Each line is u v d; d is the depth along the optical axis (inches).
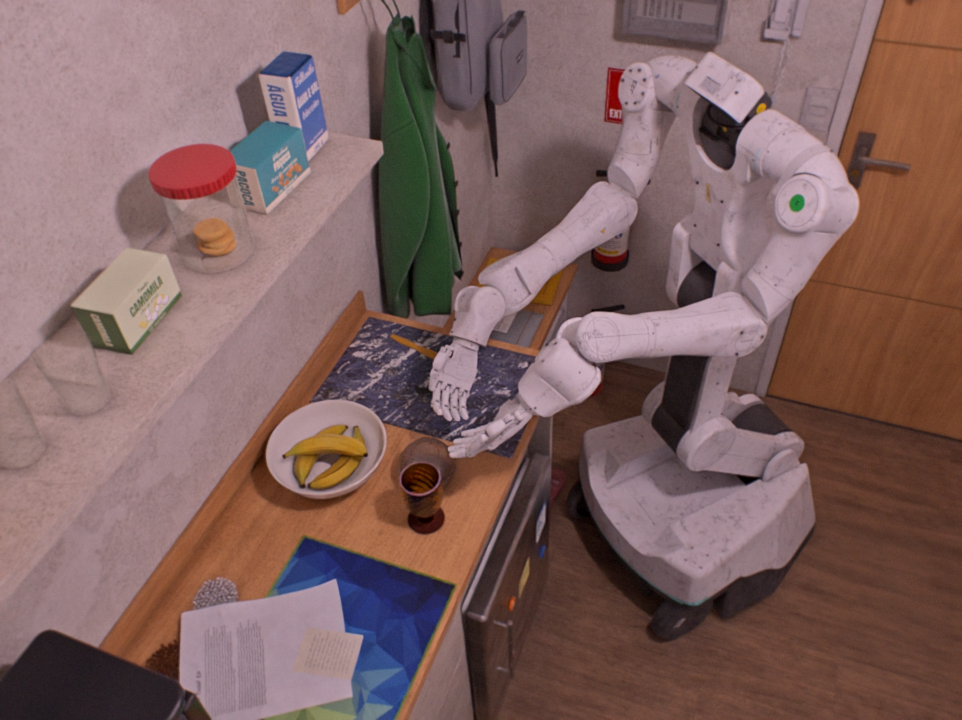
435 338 77.78
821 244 54.41
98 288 43.09
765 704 87.75
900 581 97.12
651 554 85.82
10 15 38.55
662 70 62.81
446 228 77.64
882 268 97.91
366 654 56.28
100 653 44.08
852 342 106.59
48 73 41.22
